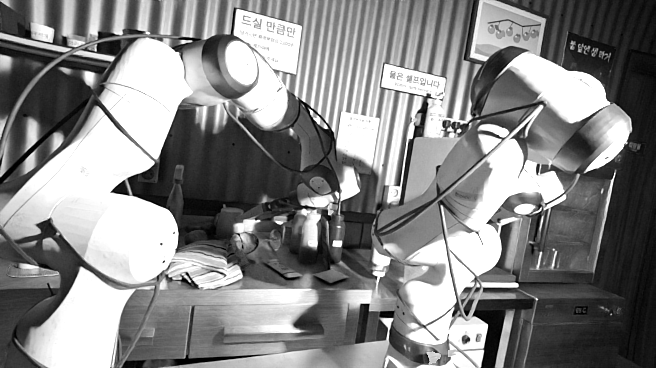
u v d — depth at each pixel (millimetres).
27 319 437
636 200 2438
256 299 919
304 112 895
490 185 512
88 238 409
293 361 815
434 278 723
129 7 1276
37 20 1192
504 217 934
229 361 782
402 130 1674
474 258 684
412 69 1644
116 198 446
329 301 987
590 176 1484
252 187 1490
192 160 1396
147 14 1296
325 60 1530
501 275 1355
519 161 492
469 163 511
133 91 492
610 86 2097
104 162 482
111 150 471
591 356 1457
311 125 930
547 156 505
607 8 1988
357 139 1601
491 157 490
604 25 2019
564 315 1383
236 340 888
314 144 940
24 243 421
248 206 1484
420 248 664
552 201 805
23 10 1179
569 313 1391
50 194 437
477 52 1742
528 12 1811
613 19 2015
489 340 1506
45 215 422
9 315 759
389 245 693
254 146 1464
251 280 968
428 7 1655
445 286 692
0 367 769
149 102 503
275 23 1424
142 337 816
